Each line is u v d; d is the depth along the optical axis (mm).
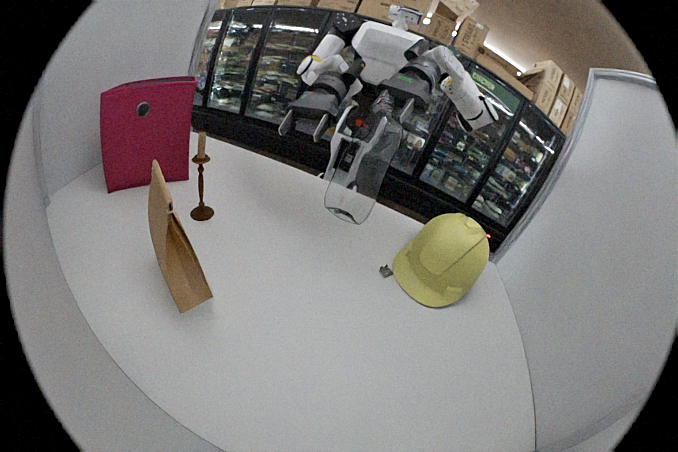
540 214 554
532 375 329
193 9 339
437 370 319
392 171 2451
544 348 341
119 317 181
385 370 299
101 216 271
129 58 261
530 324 435
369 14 1500
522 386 308
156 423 79
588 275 289
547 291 422
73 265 162
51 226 142
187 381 181
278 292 352
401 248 584
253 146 2682
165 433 73
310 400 230
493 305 521
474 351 373
